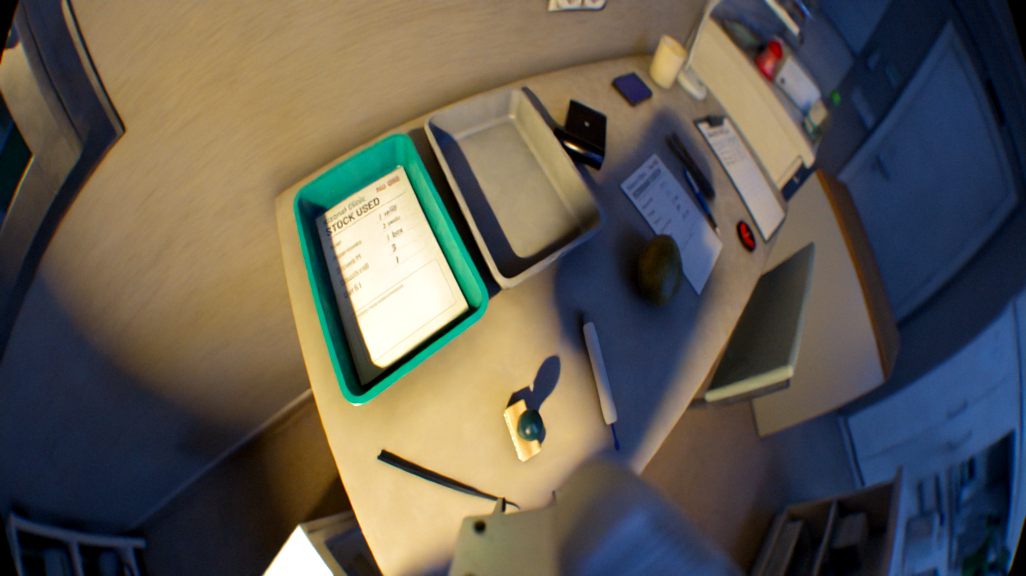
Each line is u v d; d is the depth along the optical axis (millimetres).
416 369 353
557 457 348
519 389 369
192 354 419
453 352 369
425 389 347
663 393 402
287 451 857
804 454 1239
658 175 560
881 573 290
